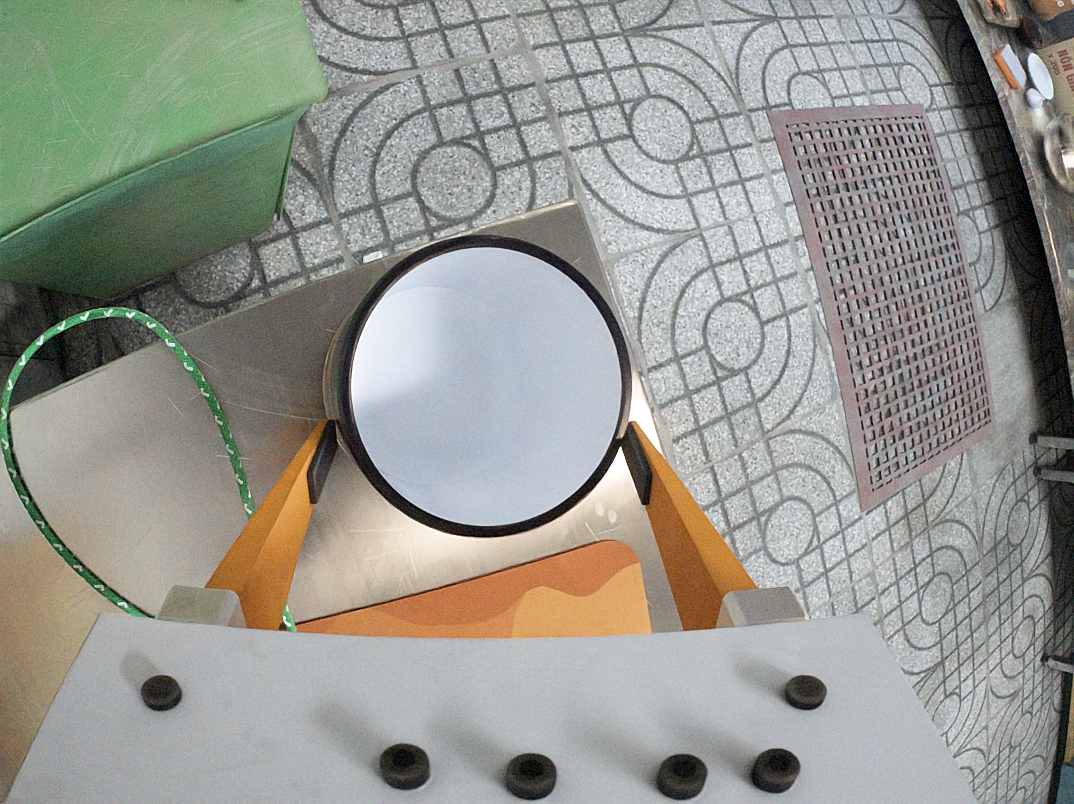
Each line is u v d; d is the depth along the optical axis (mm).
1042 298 1663
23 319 770
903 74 1459
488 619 301
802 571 1351
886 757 77
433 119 1090
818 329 1350
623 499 324
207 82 449
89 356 920
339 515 282
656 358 1228
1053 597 1743
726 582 132
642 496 187
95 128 421
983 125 1575
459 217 1109
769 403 1311
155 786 68
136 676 85
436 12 1085
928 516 1484
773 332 1312
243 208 776
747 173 1290
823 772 76
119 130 428
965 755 1625
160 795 67
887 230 1412
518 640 101
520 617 306
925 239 1457
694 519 156
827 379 1360
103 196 455
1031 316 1639
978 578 1573
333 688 89
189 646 93
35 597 236
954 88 1533
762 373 1304
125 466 252
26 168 402
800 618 115
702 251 1256
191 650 92
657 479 179
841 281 1369
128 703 80
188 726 79
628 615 324
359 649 97
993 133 1592
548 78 1154
